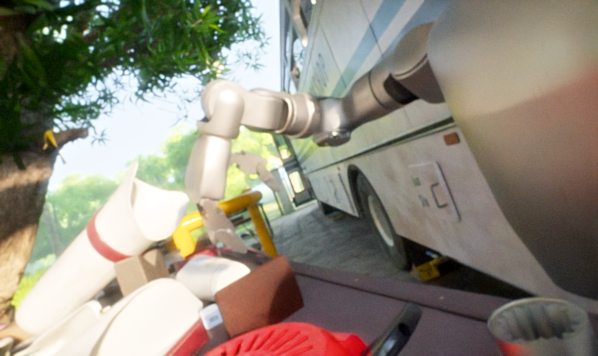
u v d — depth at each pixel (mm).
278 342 254
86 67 3412
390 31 1309
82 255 652
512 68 252
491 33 264
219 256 839
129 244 673
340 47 1963
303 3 3825
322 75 2642
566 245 276
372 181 2406
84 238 661
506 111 268
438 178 1340
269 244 2352
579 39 212
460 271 2370
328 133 518
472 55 284
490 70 270
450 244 1525
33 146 2680
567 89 225
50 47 3473
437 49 331
